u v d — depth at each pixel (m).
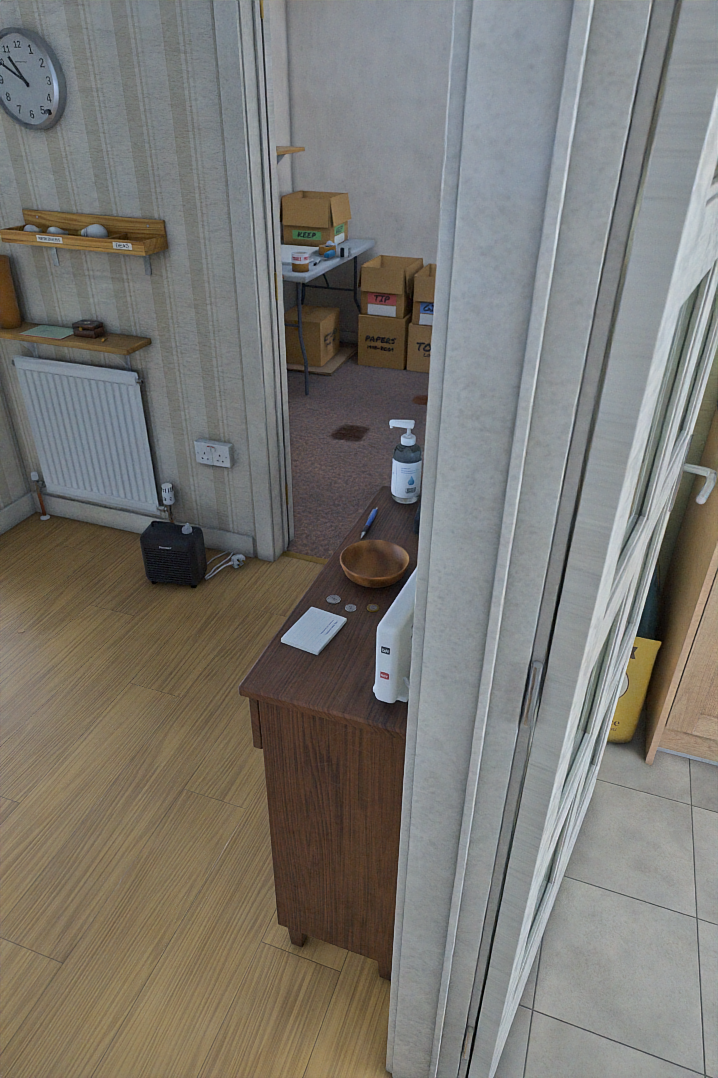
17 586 2.761
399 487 1.669
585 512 0.676
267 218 2.304
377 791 1.199
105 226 2.419
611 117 0.517
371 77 4.551
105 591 2.739
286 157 4.888
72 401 2.802
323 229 4.671
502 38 0.515
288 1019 1.490
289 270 4.142
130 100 2.193
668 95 0.501
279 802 1.310
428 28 4.323
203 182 2.242
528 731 0.846
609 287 0.578
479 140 0.552
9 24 2.203
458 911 1.047
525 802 0.899
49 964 1.580
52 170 2.395
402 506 1.683
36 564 2.889
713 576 1.707
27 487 3.188
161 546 2.662
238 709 2.224
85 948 1.609
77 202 2.423
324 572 1.449
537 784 0.874
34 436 2.968
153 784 1.983
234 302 2.411
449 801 0.946
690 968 1.586
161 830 1.861
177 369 2.623
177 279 2.440
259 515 2.820
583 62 0.500
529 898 0.995
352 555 1.453
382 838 1.259
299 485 3.488
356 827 1.269
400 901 1.110
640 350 0.585
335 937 1.480
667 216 0.533
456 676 0.833
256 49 2.070
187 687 2.304
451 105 0.552
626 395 0.607
